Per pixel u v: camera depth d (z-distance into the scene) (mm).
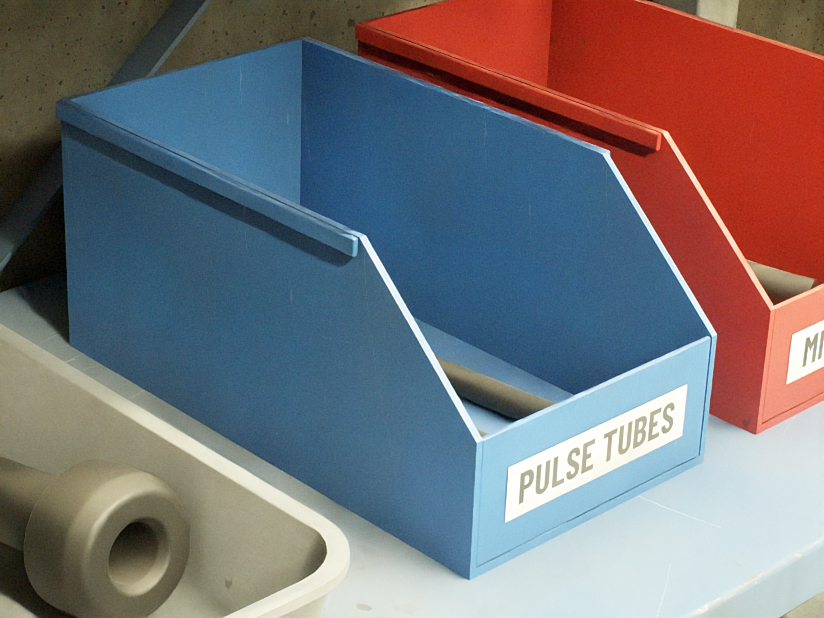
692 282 913
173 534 750
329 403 833
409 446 803
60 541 725
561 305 920
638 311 887
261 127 1000
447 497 795
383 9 1158
